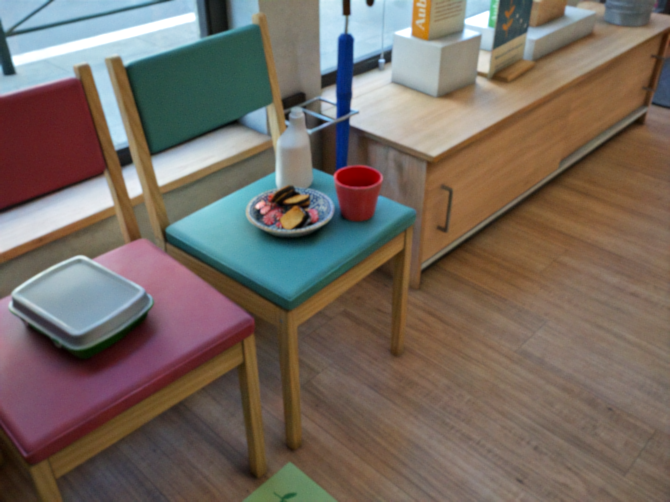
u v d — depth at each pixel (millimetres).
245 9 1726
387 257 1564
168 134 1468
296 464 1528
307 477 1498
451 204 1927
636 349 1837
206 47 1490
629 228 2341
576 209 2448
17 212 1542
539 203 2485
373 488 1475
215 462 1535
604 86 2589
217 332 1207
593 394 1702
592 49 2470
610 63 2398
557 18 2523
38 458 1012
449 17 2071
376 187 1466
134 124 1409
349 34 1740
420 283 2086
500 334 1889
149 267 1373
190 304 1274
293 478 1496
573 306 1990
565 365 1787
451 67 2082
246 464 1529
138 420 1153
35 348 1176
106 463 1535
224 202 1589
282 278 1340
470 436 1592
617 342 1861
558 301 2010
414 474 1505
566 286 2070
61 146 1308
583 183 2609
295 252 1415
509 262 2176
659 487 1478
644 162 2750
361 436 1593
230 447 1569
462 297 2027
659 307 1985
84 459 1101
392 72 2197
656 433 1600
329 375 1759
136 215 1664
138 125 1417
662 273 2123
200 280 1340
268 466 1524
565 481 1490
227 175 1836
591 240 2280
